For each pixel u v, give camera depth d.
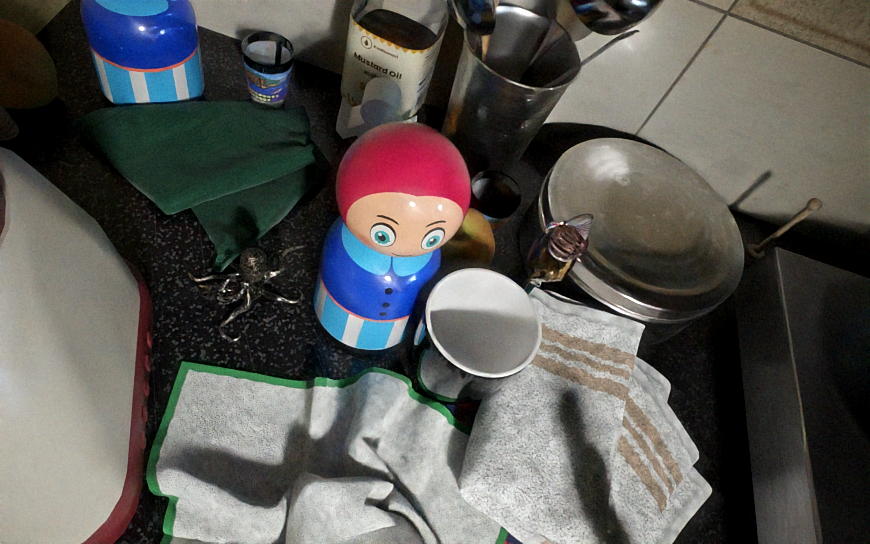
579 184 0.523
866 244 0.675
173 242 0.486
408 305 0.415
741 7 0.488
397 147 0.329
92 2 0.460
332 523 0.374
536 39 0.531
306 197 0.542
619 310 0.492
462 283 0.429
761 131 0.582
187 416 0.417
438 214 0.336
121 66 0.487
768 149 0.597
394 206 0.328
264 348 0.459
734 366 0.561
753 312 0.541
